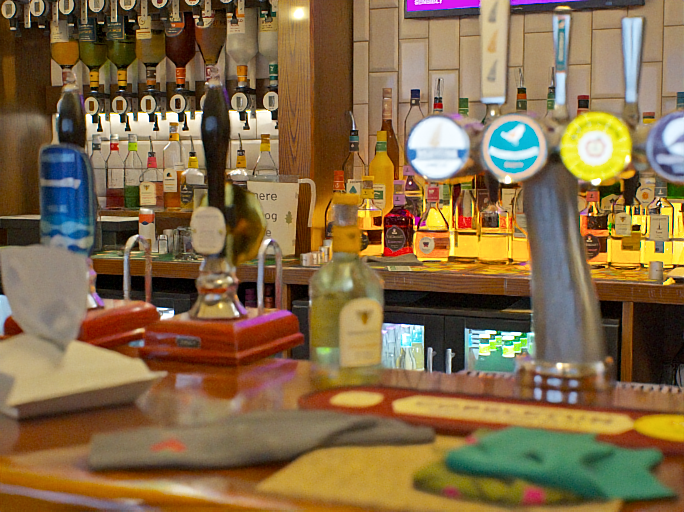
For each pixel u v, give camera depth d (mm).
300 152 3193
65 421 1140
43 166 1593
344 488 894
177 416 1162
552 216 1304
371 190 3161
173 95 3589
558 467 846
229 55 3628
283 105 3203
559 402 1193
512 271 2802
